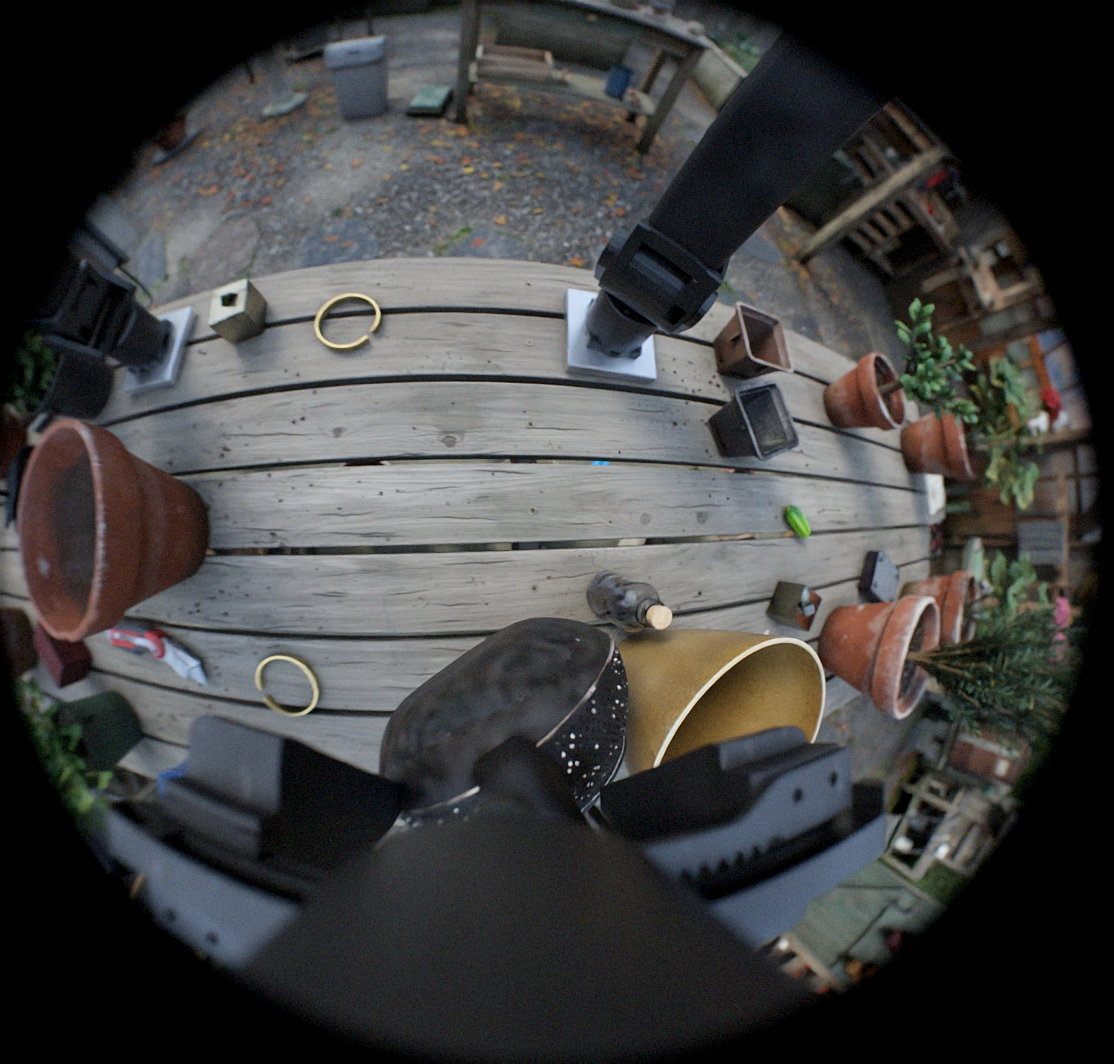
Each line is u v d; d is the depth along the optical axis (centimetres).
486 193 107.7
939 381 20.1
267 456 24.2
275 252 89.0
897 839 166.8
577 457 30.3
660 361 32.0
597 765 11.4
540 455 29.4
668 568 31.7
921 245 133.7
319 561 25.2
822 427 38.8
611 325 24.9
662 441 31.8
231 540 23.3
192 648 21.8
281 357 24.3
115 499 10.6
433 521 27.3
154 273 71.7
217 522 22.9
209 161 70.7
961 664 18.0
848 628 32.3
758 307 136.0
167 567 16.6
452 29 99.3
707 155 9.1
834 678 38.3
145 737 18.9
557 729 10.4
